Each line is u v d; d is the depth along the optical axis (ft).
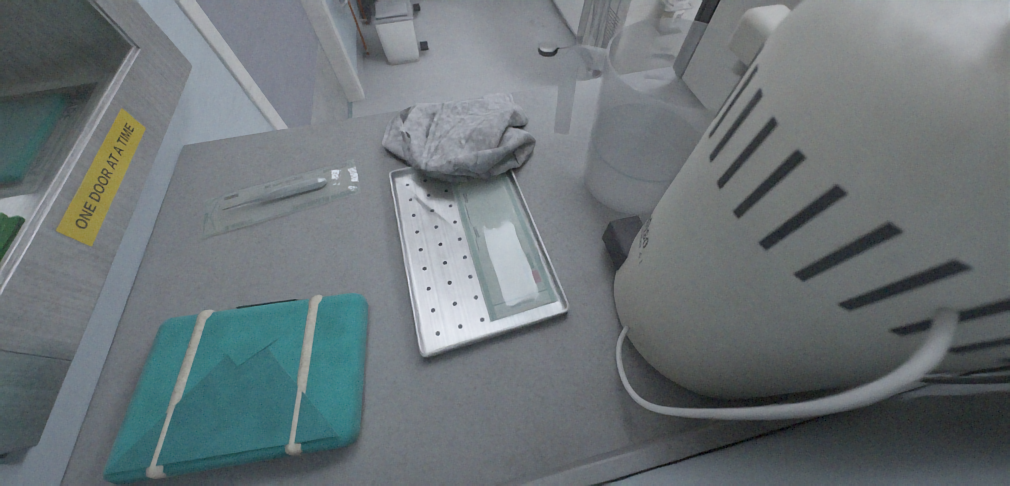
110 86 1.447
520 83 6.819
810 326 0.625
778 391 0.925
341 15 6.229
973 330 0.462
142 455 1.007
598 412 1.173
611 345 1.289
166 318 1.362
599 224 1.573
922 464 0.529
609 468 0.969
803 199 0.519
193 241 1.548
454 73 7.013
